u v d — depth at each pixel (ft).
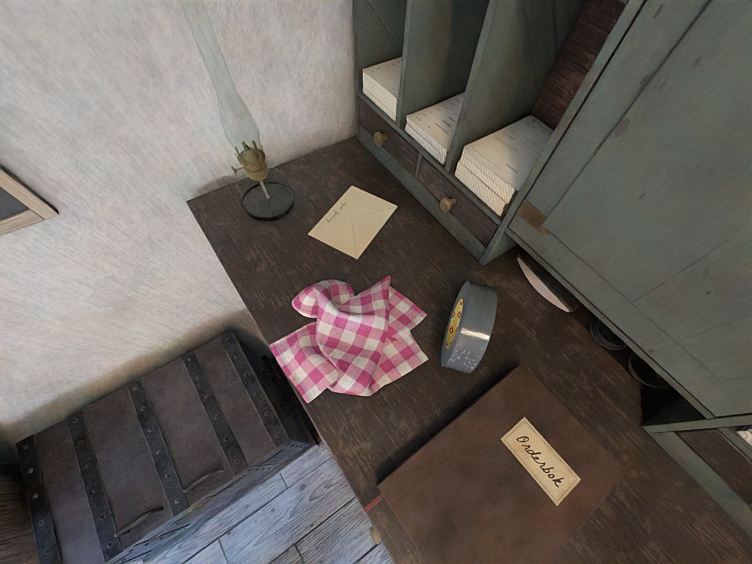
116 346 2.691
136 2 1.276
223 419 2.697
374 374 1.498
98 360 2.697
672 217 0.926
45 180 1.549
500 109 1.492
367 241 1.864
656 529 1.276
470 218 1.699
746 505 1.220
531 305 1.722
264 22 1.564
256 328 3.795
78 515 2.359
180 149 1.790
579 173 1.095
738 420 1.081
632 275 1.112
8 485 2.397
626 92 0.875
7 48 1.181
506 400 1.384
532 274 1.731
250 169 1.665
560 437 1.325
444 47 1.563
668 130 0.834
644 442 1.427
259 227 1.875
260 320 1.606
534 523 1.181
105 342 2.585
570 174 1.123
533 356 1.589
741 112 0.714
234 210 1.925
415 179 1.938
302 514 3.865
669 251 0.978
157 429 2.637
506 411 1.362
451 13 1.445
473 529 1.164
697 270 0.942
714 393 1.099
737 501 1.243
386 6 1.673
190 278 2.579
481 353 1.209
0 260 1.702
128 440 2.601
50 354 2.363
